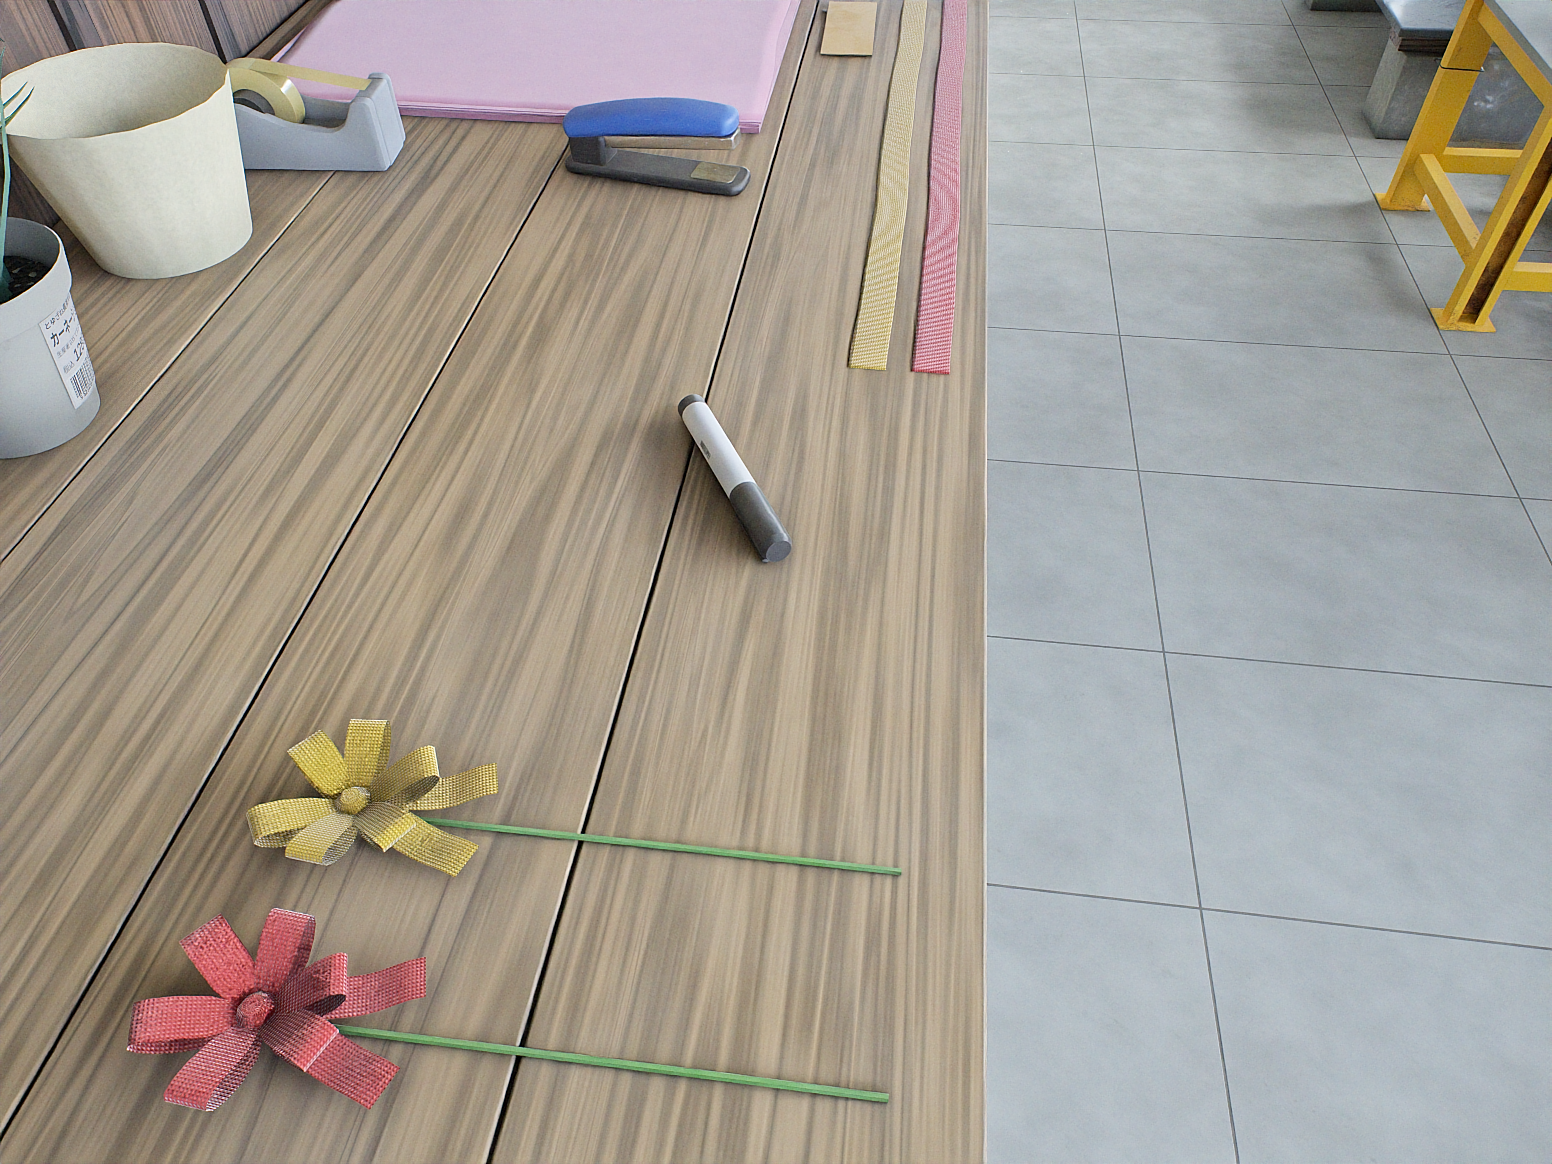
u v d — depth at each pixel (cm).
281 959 42.3
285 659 54.7
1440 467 188.1
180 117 71.7
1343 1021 124.3
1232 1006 125.5
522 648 55.1
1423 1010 125.2
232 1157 39.2
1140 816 142.3
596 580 58.2
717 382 70.0
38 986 43.6
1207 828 141.1
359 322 74.9
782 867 46.7
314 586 58.2
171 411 68.4
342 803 47.3
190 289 77.8
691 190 86.9
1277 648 161.3
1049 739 150.6
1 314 58.5
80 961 44.2
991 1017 124.8
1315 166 261.7
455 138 93.6
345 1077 40.5
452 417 67.8
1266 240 239.2
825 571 58.5
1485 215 245.1
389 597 57.5
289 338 73.6
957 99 97.8
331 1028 39.9
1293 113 281.0
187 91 81.0
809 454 65.1
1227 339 214.3
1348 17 322.9
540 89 97.9
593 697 52.9
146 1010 40.4
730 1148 39.2
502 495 62.9
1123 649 161.4
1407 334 214.7
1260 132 274.1
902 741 51.0
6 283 63.0
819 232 82.5
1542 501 182.1
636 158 89.1
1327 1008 125.3
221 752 51.2
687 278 78.4
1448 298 223.1
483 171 89.5
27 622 56.6
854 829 47.9
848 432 66.4
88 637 55.8
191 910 45.6
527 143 92.9
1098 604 167.5
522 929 44.9
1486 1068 120.9
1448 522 179.0
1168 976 127.9
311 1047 39.4
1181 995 126.4
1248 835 140.4
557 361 71.7
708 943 44.4
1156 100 287.2
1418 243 237.5
